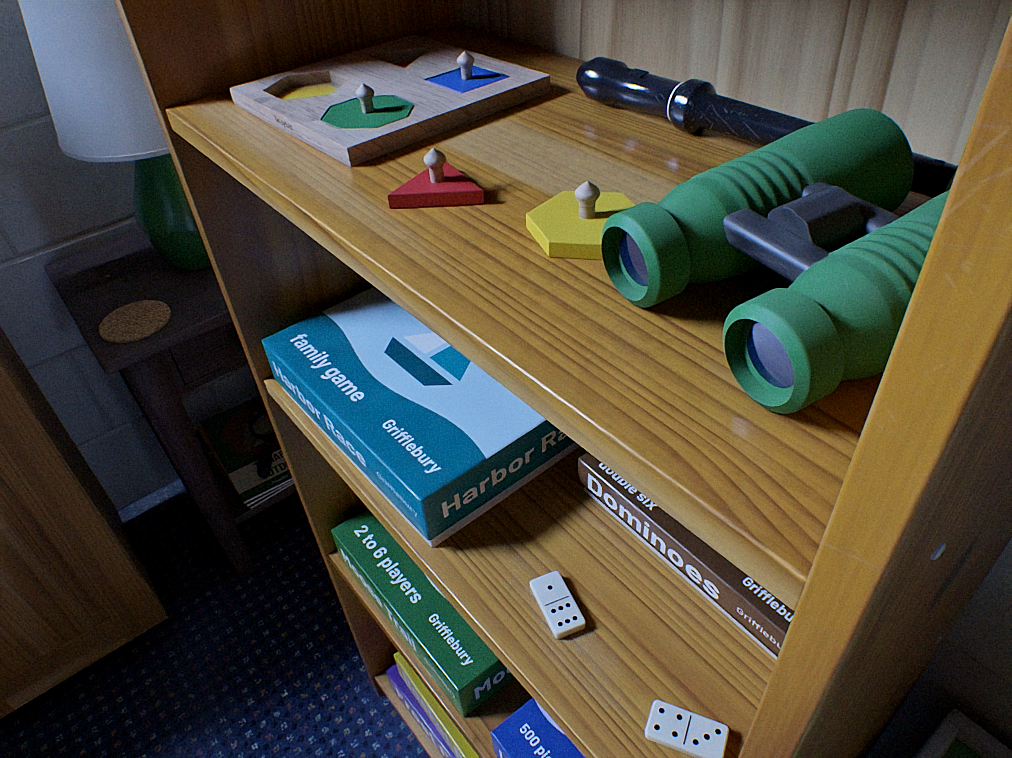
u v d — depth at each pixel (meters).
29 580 1.051
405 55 0.590
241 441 1.433
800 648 0.217
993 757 0.558
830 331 0.233
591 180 0.412
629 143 0.449
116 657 1.261
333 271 0.725
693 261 0.296
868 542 0.176
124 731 1.159
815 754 0.300
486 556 0.553
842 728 0.325
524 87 0.507
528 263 0.347
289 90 0.553
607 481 0.554
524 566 0.545
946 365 0.139
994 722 0.576
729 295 0.317
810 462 0.241
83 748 1.140
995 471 0.223
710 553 0.498
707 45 0.485
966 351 0.134
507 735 0.691
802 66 0.439
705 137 0.450
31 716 1.185
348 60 0.574
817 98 0.441
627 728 0.448
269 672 1.225
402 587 0.814
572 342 0.298
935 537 0.204
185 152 0.578
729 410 0.262
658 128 0.465
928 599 0.287
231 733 1.148
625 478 0.261
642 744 0.440
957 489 0.185
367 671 1.146
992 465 0.210
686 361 0.285
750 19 0.452
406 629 0.783
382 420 0.584
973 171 0.119
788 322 0.232
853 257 0.251
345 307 0.711
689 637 0.493
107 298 1.095
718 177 0.301
